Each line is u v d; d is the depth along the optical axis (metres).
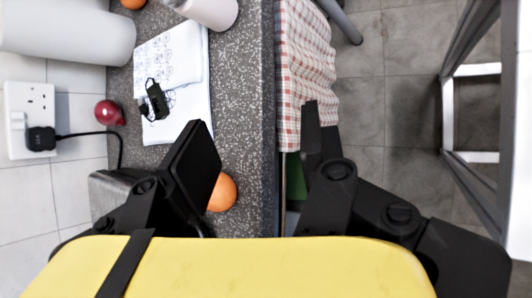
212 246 0.057
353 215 0.070
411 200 1.036
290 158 1.108
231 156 0.385
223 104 0.386
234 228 0.394
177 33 0.406
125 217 0.082
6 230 0.415
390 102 1.057
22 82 0.406
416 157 1.015
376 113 1.095
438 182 0.970
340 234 0.059
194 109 0.403
